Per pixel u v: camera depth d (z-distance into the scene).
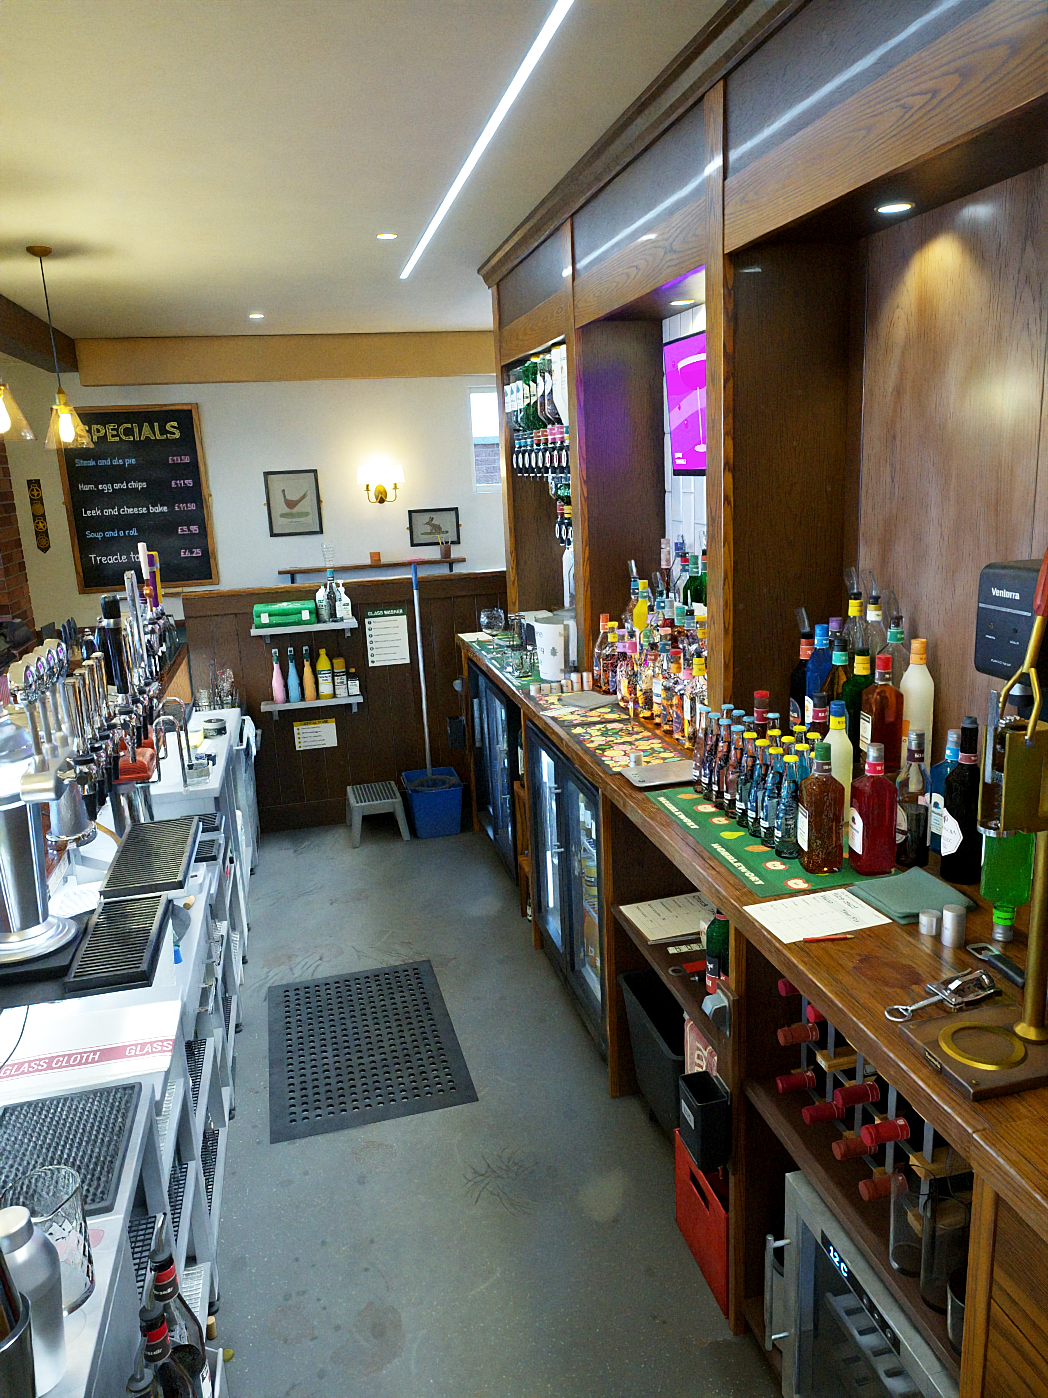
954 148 1.575
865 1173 1.677
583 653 3.632
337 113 2.480
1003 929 1.625
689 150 2.340
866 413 2.279
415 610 4.946
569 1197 2.505
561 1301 2.197
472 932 3.946
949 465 2.011
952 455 1.999
